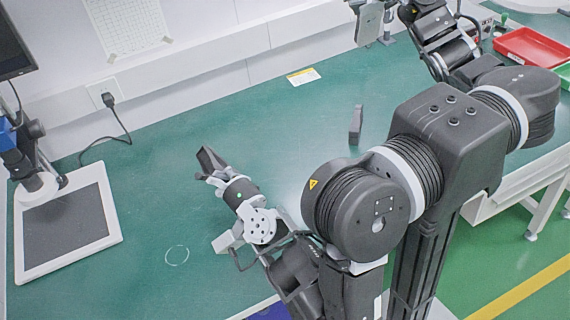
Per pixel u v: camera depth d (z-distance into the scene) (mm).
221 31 1293
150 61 1217
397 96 1322
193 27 1254
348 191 454
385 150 495
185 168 1197
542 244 1723
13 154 884
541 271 1639
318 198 482
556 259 1668
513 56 1379
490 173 538
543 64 1344
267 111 1341
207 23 1266
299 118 1299
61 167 1262
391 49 1520
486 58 670
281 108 1344
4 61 868
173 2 1182
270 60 1449
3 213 1345
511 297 1580
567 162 1341
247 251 976
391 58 1478
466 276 1664
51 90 1163
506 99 536
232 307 881
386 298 1145
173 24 1221
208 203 1094
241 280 924
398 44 1539
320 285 550
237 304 885
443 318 1087
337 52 1560
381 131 1216
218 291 912
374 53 1513
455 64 747
